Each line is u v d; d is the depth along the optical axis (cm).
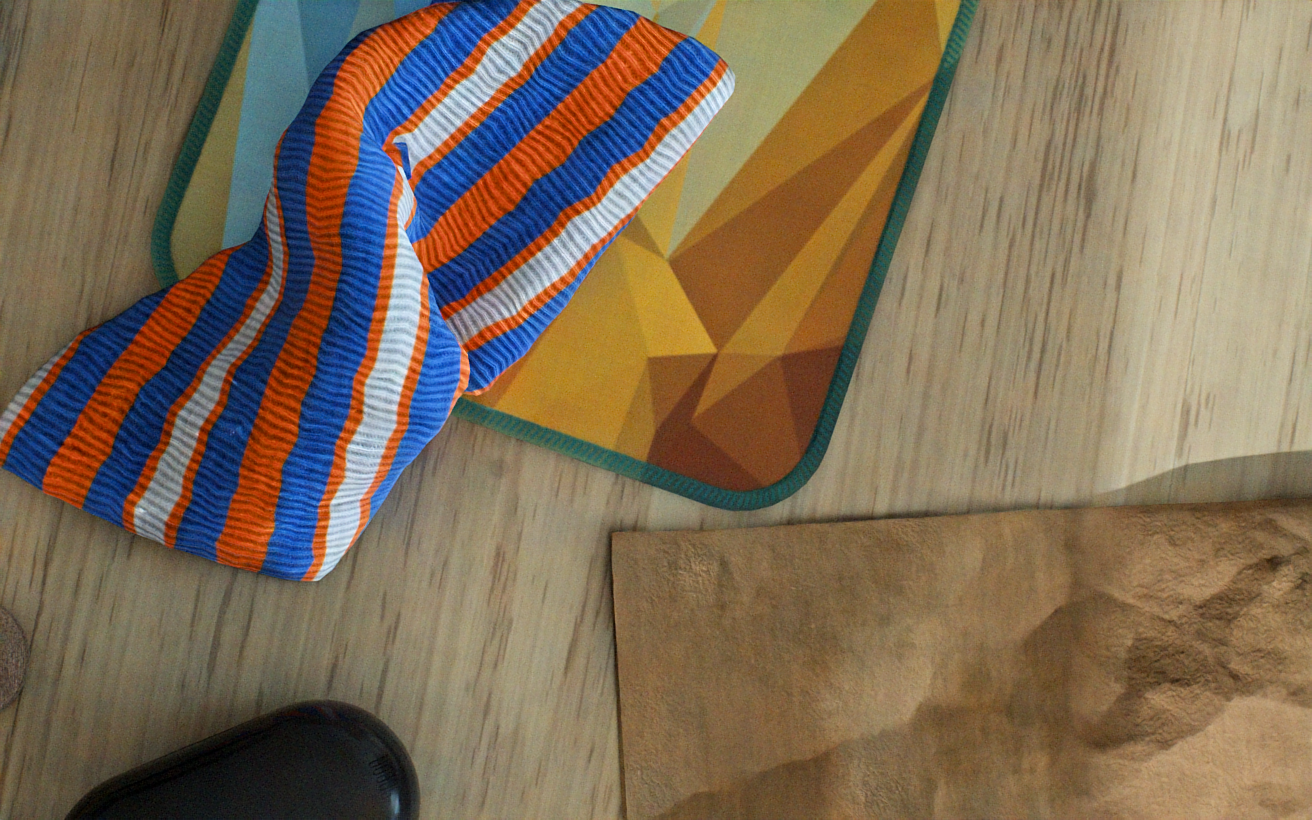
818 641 38.6
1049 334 39.8
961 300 39.9
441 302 38.8
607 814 38.7
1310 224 40.2
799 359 39.5
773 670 38.6
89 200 39.9
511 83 38.7
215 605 39.0
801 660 38.6
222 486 37.6
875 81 40.1
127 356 38.8
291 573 38.3
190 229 39.6
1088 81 40.4
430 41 38.3
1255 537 38.6
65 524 39.1
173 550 39.1
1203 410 39.7
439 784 38.7
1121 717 38.6
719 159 39.9
